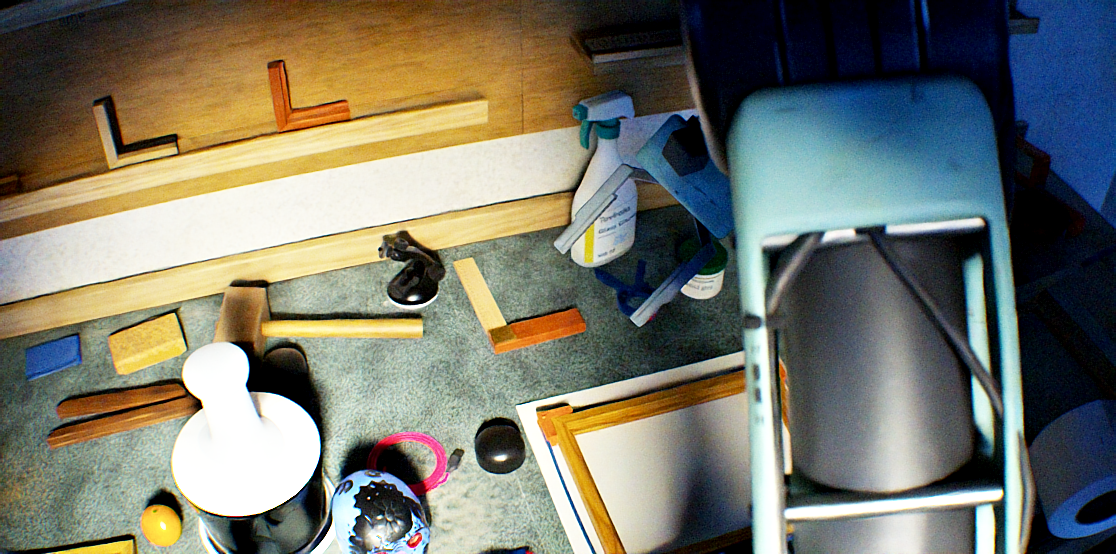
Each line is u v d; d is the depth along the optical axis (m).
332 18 1.149
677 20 1.316
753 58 0.257
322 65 1.186
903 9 0.241
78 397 1.151
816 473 0.264
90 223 1.224
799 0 0.248
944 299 0.256
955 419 0.253
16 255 1.207
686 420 1.141
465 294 1.330
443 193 1.402
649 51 1.216
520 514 1.037
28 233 1.175
